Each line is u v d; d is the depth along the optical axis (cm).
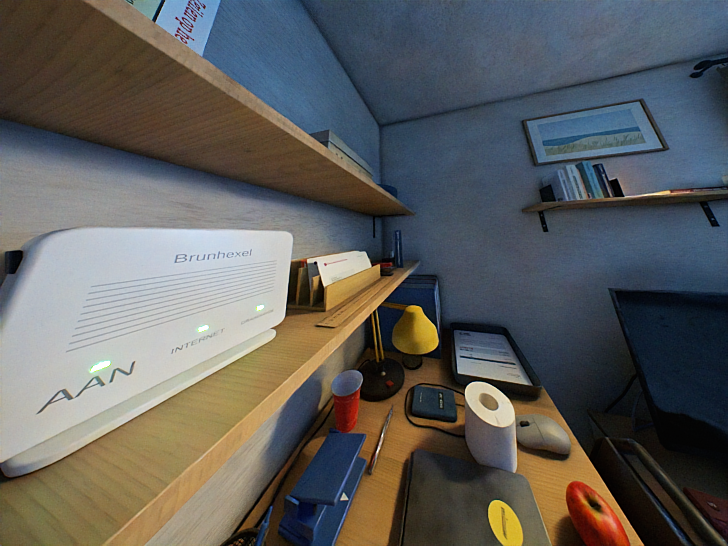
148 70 11.8
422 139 113.4
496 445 32.6
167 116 16.1
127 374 13.5
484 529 25.3
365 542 25.4
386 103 104.4
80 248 12.4
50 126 17.0
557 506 28.2
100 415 12.3
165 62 11.3
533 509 26.9
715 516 34.4
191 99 14.3
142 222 22.5
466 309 84.3
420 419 42.3
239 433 12.0
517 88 96.5
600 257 75.4
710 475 43.7
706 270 66.1
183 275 16.9
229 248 20.5
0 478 9.5
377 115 114.4
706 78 80.2
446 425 40.8
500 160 96.7
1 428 9.7
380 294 38.4
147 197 23.1
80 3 8.5
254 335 21.8
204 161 25.2
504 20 65.6
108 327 13.0
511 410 36.1
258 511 28.7
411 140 115.5
